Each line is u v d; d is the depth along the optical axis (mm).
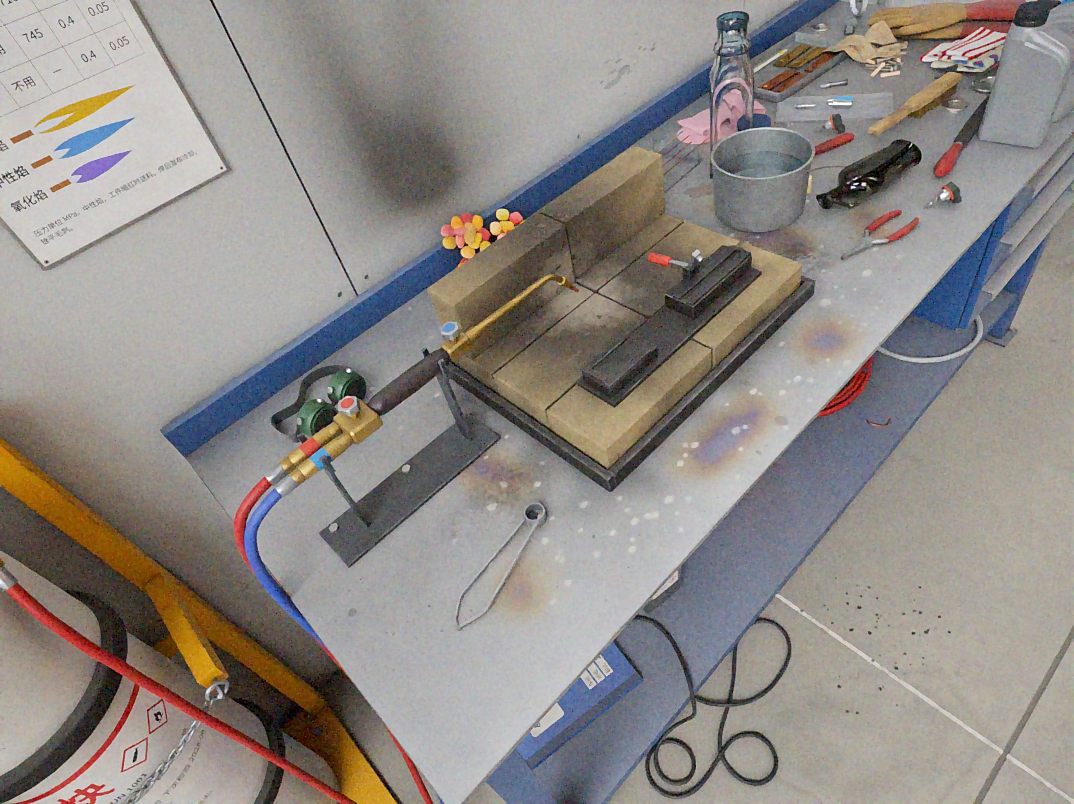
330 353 1210
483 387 1045
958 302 1537
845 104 1448
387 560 901
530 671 767
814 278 1120
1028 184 1288
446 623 825
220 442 1113
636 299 1062
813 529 1542
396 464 1012
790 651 1536
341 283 1206
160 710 994
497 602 831
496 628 809
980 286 1482
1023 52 1158
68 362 954
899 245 1136
